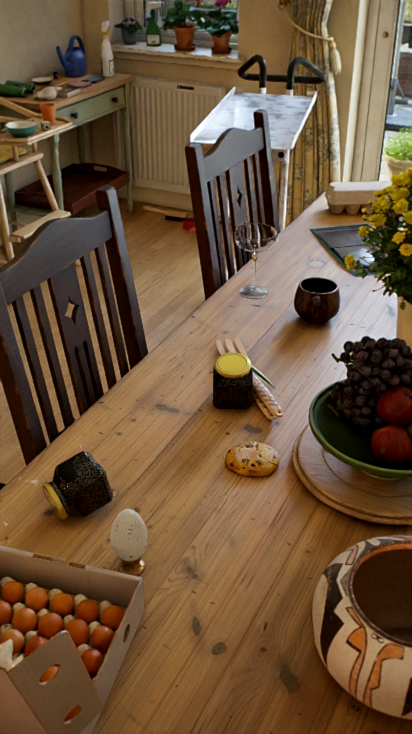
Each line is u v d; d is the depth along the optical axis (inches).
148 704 36.87
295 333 67.75
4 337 51.36
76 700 30.25
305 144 150.33
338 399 51.22
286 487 50.40
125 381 61.13
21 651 38.07
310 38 140.80
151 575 43.90
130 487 50.38
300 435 53.90
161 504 48.98
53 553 45.32
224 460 52.76
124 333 66.32
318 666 38.72
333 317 69.02
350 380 50.73
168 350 65.22
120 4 164.95
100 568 40.77
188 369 62.67
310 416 49.55
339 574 37.35
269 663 38.88
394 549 38.84
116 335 64.10
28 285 53.27
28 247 53.01
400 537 39.42
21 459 99.56
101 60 156.04
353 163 160.17
